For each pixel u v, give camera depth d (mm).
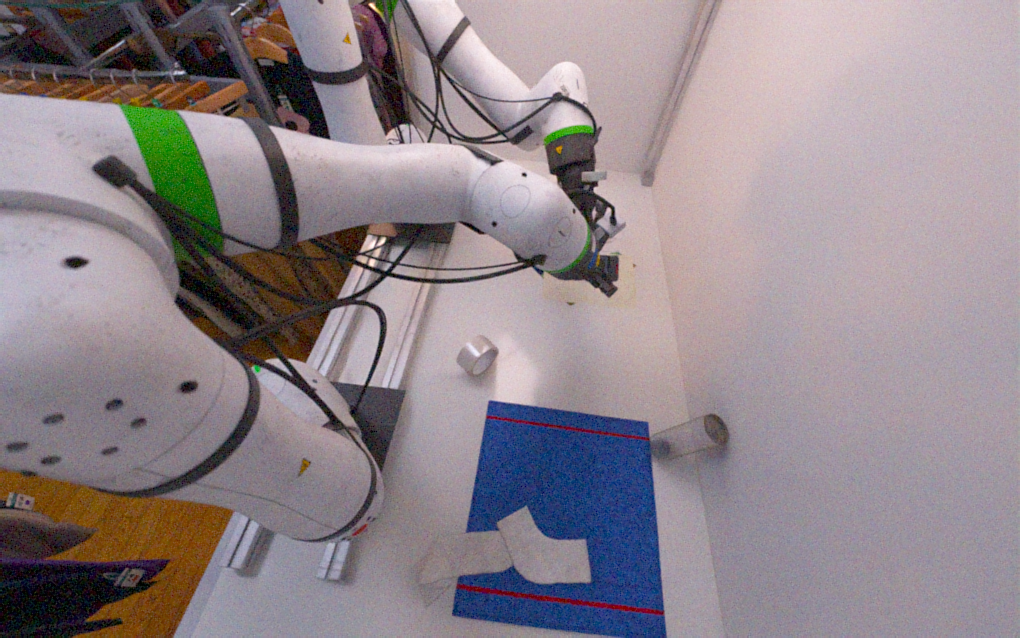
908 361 406
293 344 1770
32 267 176
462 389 894
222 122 316
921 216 410
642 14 1050
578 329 1016
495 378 916
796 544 530
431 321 997
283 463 323
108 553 1385
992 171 351
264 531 691
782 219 640
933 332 385
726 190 843
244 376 273
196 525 1454
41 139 232
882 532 413
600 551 721
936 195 397
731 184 824
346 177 385
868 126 491
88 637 1254
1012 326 323
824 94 576
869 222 473
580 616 662
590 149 684
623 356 978
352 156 395
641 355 983
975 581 328
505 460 804
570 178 749
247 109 1161
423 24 706
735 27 890
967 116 377
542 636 646
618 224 627
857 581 435
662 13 1044
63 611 697
